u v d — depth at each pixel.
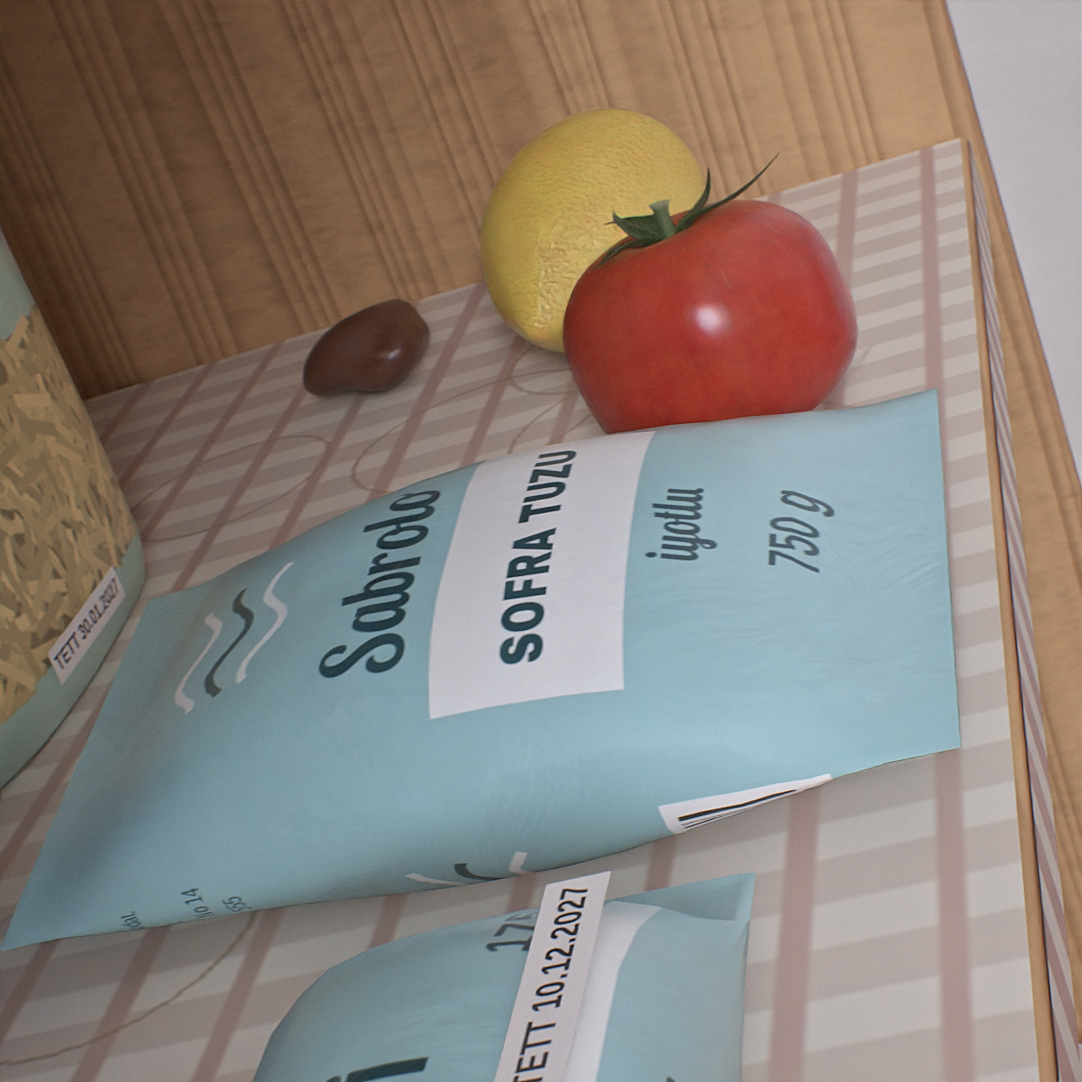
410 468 0.597
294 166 0.735
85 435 0.560
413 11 0.708
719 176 0.717
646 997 0.271
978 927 0.329
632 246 0.512
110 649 0.553
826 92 0.702
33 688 0.502
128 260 0.756
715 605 0.378
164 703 0.423
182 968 0.399
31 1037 0.395
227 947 0.400
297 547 0.438
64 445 0.546
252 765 0.388
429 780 0.374
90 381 0.777
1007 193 0.808
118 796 0.415
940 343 0.546
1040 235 0.813
